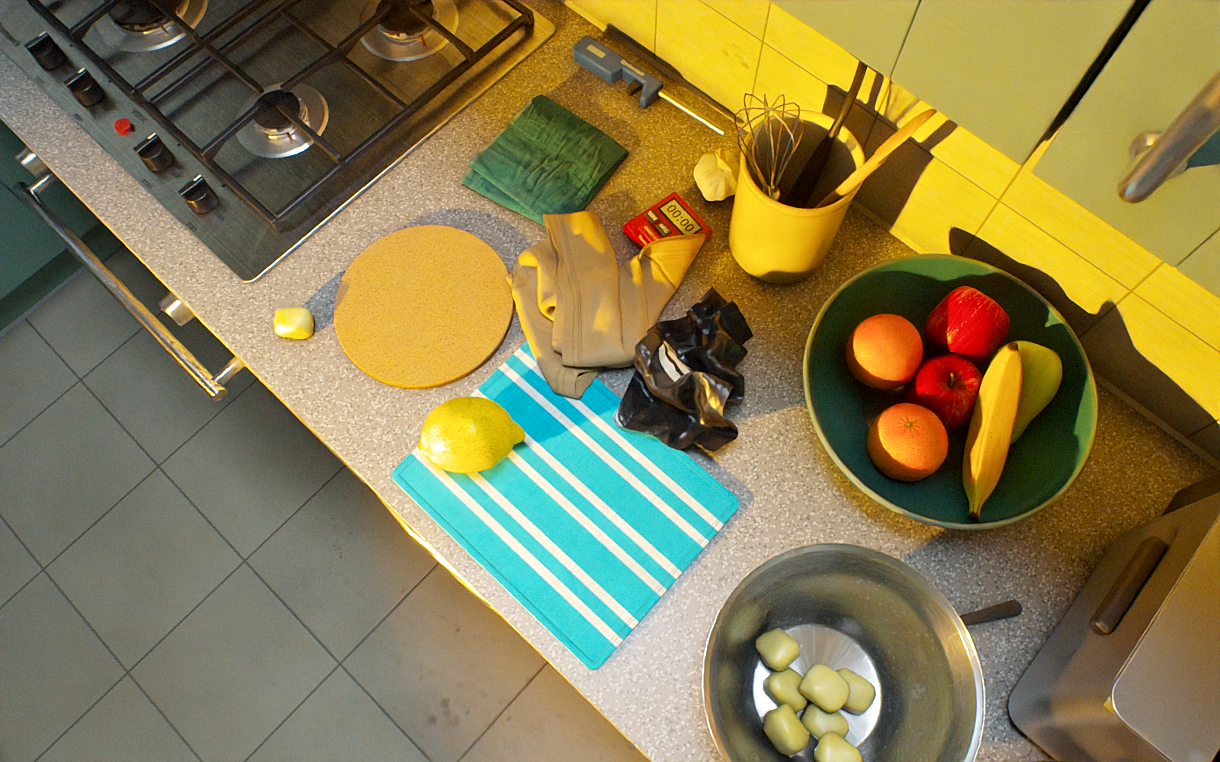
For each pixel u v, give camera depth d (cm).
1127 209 34.3
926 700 76.4
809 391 83.3
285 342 94.4
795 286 97.0
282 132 102.8
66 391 190.4
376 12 109.0
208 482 182.5
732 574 84.9
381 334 93.7
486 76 107.5
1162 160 26.7
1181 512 74.1
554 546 85.6
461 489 87.8
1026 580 84.6
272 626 171.3
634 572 84.6
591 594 83.8
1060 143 34.4
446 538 86.3
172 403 189.2
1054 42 31.4
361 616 172.1
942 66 35.8
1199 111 24.5
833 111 92.4
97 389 190.5
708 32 97.5
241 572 175.3
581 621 82.8
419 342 93.3
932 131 84.4
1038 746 78.9
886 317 85.8
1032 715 74.0
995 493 84.2
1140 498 87.7
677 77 107.7
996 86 34.6
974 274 89.7
